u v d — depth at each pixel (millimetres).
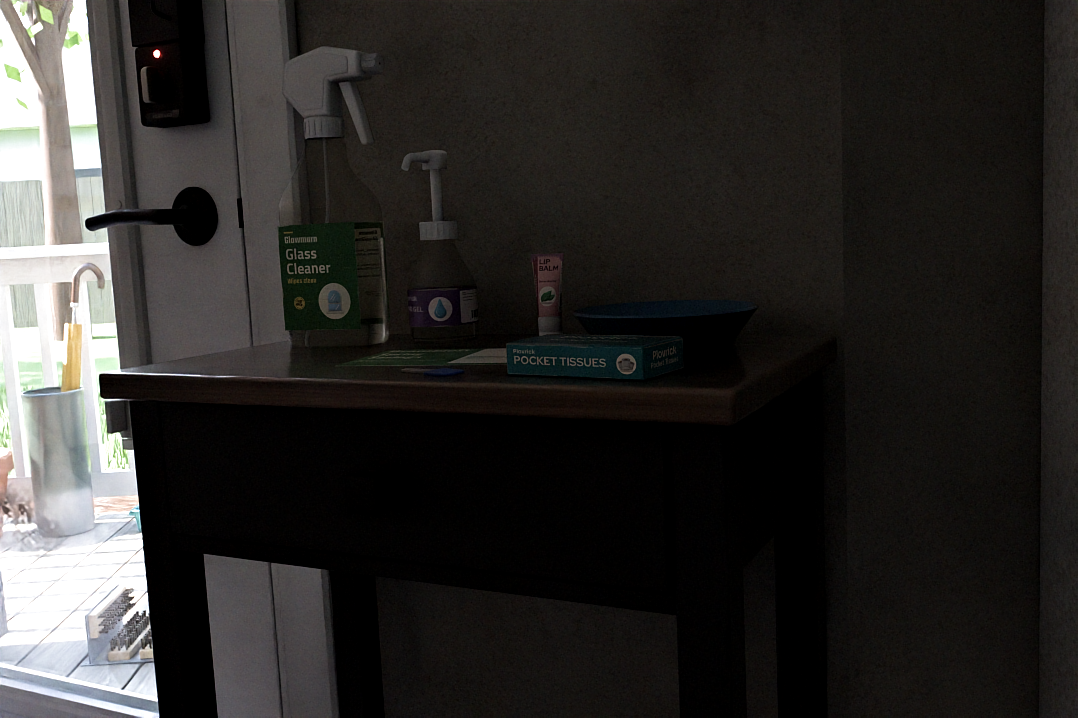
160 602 877
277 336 1146
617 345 667
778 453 784
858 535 904
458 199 1037
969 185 874
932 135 868
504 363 777
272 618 1222
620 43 940
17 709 1443
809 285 891
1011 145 871
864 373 888
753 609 951
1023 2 858
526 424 693
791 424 818
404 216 1068
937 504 904
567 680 1050
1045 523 899
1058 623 887
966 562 912
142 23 1147
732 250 918
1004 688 927
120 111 1218
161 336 1245
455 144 1030
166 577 870
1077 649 860
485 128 1013
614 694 1028
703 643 658
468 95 1017
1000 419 898
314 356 892
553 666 1055
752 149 899
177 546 862
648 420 637
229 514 826
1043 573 907
